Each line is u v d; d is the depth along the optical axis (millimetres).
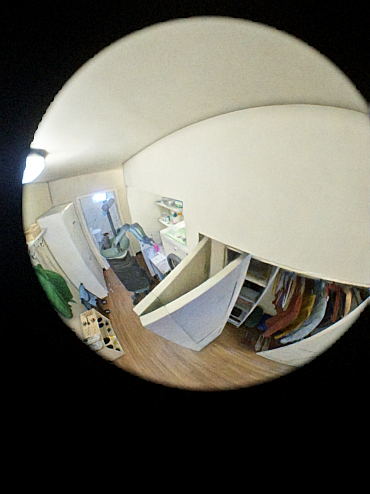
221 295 344
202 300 258
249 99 197
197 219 493
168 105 225
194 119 334
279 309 715
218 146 341
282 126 208
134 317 1074
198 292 248
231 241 404
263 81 124
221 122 308
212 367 485
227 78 133
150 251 1780
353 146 104
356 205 127
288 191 246
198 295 239
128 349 498
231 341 875
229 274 323
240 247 384
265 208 298
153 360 470
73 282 747
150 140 529
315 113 142
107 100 126
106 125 232
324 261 197
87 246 1446
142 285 1467
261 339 811
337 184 157
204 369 454
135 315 1117
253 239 344
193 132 388
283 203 262
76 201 1302
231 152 320
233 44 54
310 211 217
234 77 128
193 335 348
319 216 202
